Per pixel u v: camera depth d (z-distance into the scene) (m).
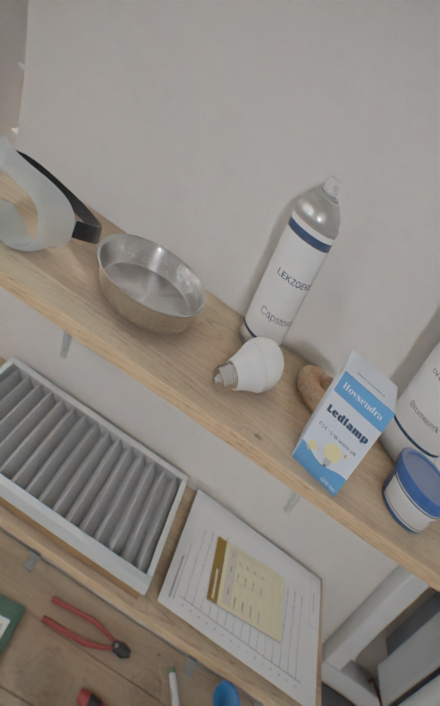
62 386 0.794
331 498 0.444
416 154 0.506
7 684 0.834
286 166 0.548
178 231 0.619
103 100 0.572
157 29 0.522
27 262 0.460
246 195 0.575
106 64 0.553
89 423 0.754
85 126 0.592
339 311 0.607
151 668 0.971
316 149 0.532
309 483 0.443
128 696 0.911
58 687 0.863
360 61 0.484
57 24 0.548
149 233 0.631
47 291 0.443
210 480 0.797
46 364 0.783
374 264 0.569
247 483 0.777
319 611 0.766
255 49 0.505
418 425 0.537
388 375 0.627
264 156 0.550
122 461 0.719
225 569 0.702
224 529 0.759
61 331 0.744
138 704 0.910
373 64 0.482
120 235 0.526
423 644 0.704
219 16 0.500
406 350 0.605
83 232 0.498
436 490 0.465
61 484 0.644
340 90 0.500
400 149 0.509
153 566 0.613
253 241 0.597
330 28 0.478
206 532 0.735
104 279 0.456
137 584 0.594
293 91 0.513
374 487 0.500
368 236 0.557
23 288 0.432
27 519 0.606
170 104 0.553
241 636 0.636
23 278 0.438
